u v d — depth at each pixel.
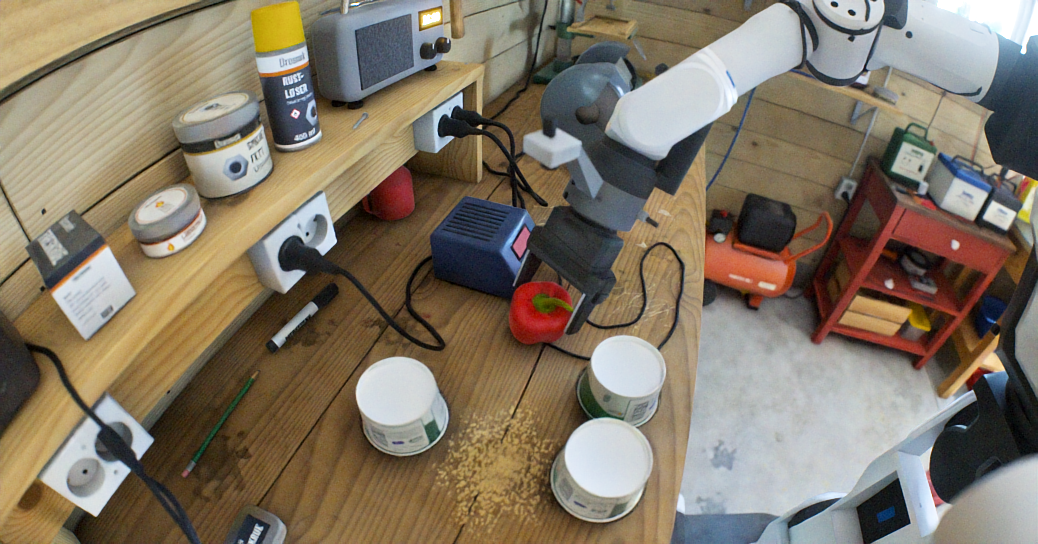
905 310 1.449
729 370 1.590
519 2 1.210
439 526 0.372
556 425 0.470
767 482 1.211
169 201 0.309
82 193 0.284
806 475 1.212
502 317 0.594
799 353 1.648
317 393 0.479
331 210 0.520
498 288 0.606
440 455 0.434
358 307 0.593
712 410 1.449
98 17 0.227
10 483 0.126
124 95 0.303
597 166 0.441
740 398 1.486
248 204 0.367
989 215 1.070
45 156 0.234
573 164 0.403
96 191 0.300
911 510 0.348
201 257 0.306
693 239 0.751
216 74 0.408
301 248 0.401
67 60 0.228
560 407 0.488
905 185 1.265
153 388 0.301
